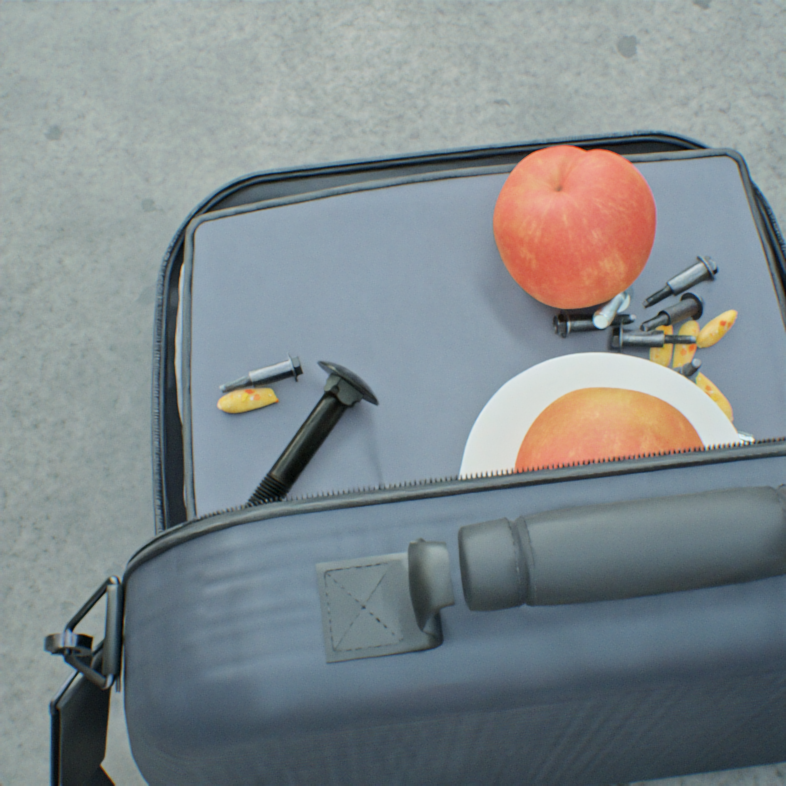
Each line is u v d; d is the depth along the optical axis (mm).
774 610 509
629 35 954
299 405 819
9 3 956
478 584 464
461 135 925
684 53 949
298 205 848
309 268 839
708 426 719
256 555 516
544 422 654
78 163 915
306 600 508
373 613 504
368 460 812
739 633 508
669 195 848
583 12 959
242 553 518
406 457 813
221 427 815
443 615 506
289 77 939
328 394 794
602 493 522
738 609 508
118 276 887
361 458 813
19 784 781
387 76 940
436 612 476
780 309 833
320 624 505
